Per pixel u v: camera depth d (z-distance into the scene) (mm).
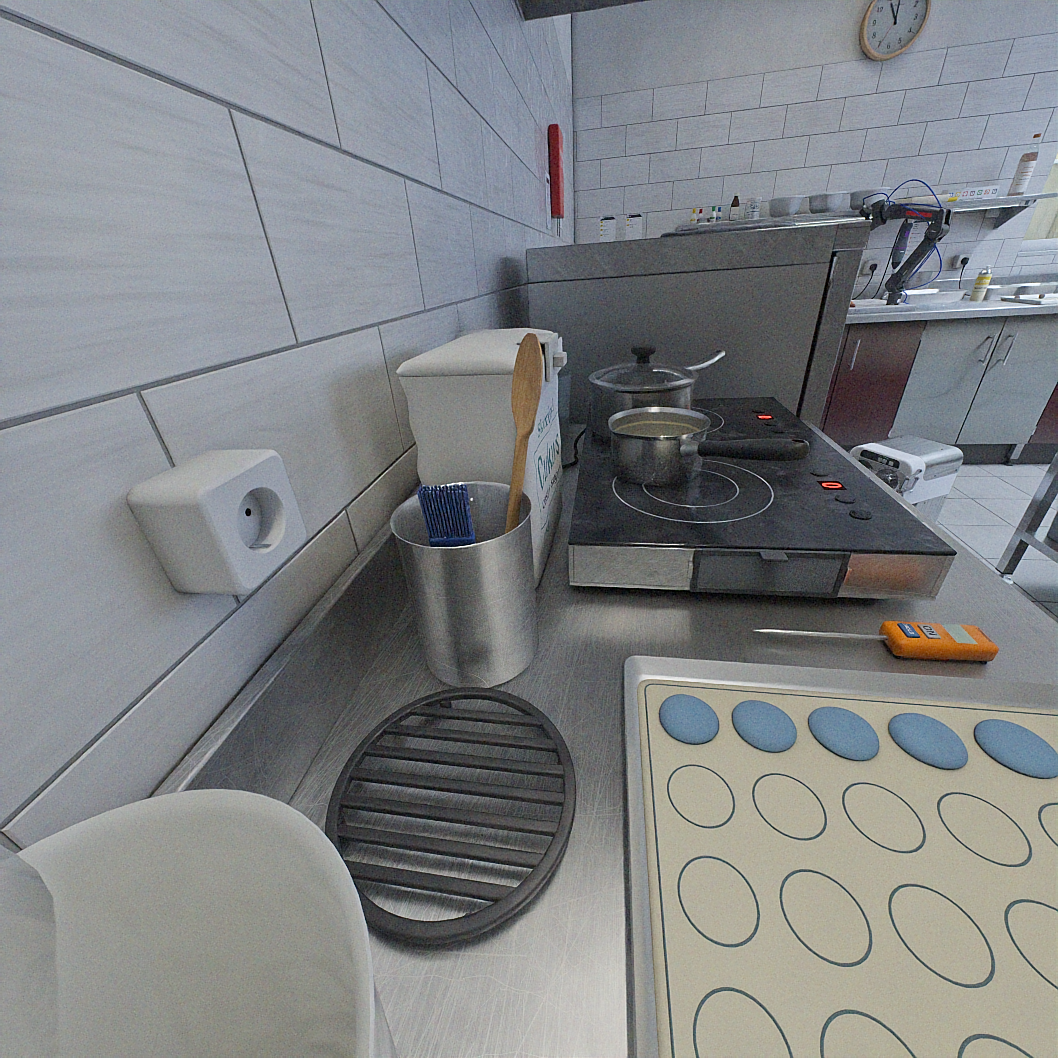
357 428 468
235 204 311
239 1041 202
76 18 217
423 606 400
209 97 291
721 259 984
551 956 263
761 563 481
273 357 349
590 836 316
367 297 482
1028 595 1793
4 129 192
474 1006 247
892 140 2621
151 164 254
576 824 324
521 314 1317
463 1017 244
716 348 1070
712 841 305
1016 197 2453
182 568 263
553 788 347
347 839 311
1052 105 2456
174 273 268
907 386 2631
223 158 300
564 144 2355
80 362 222
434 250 661
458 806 340
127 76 240
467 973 259
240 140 314
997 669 414
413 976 259
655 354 1097
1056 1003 231
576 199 2992
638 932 259
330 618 398
